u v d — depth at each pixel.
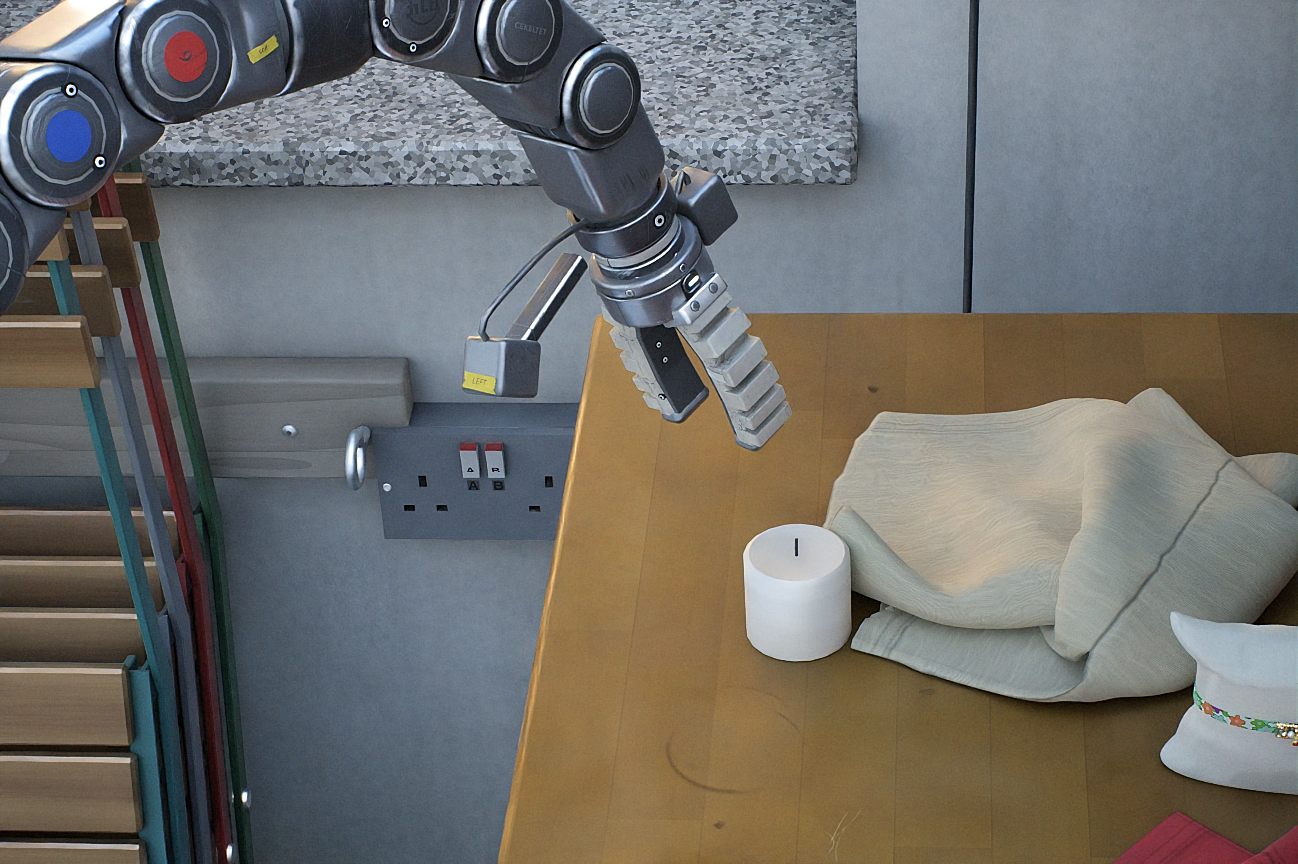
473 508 2.062
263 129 1.931
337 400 2.031
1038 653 1.424
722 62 1.974
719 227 1.329
